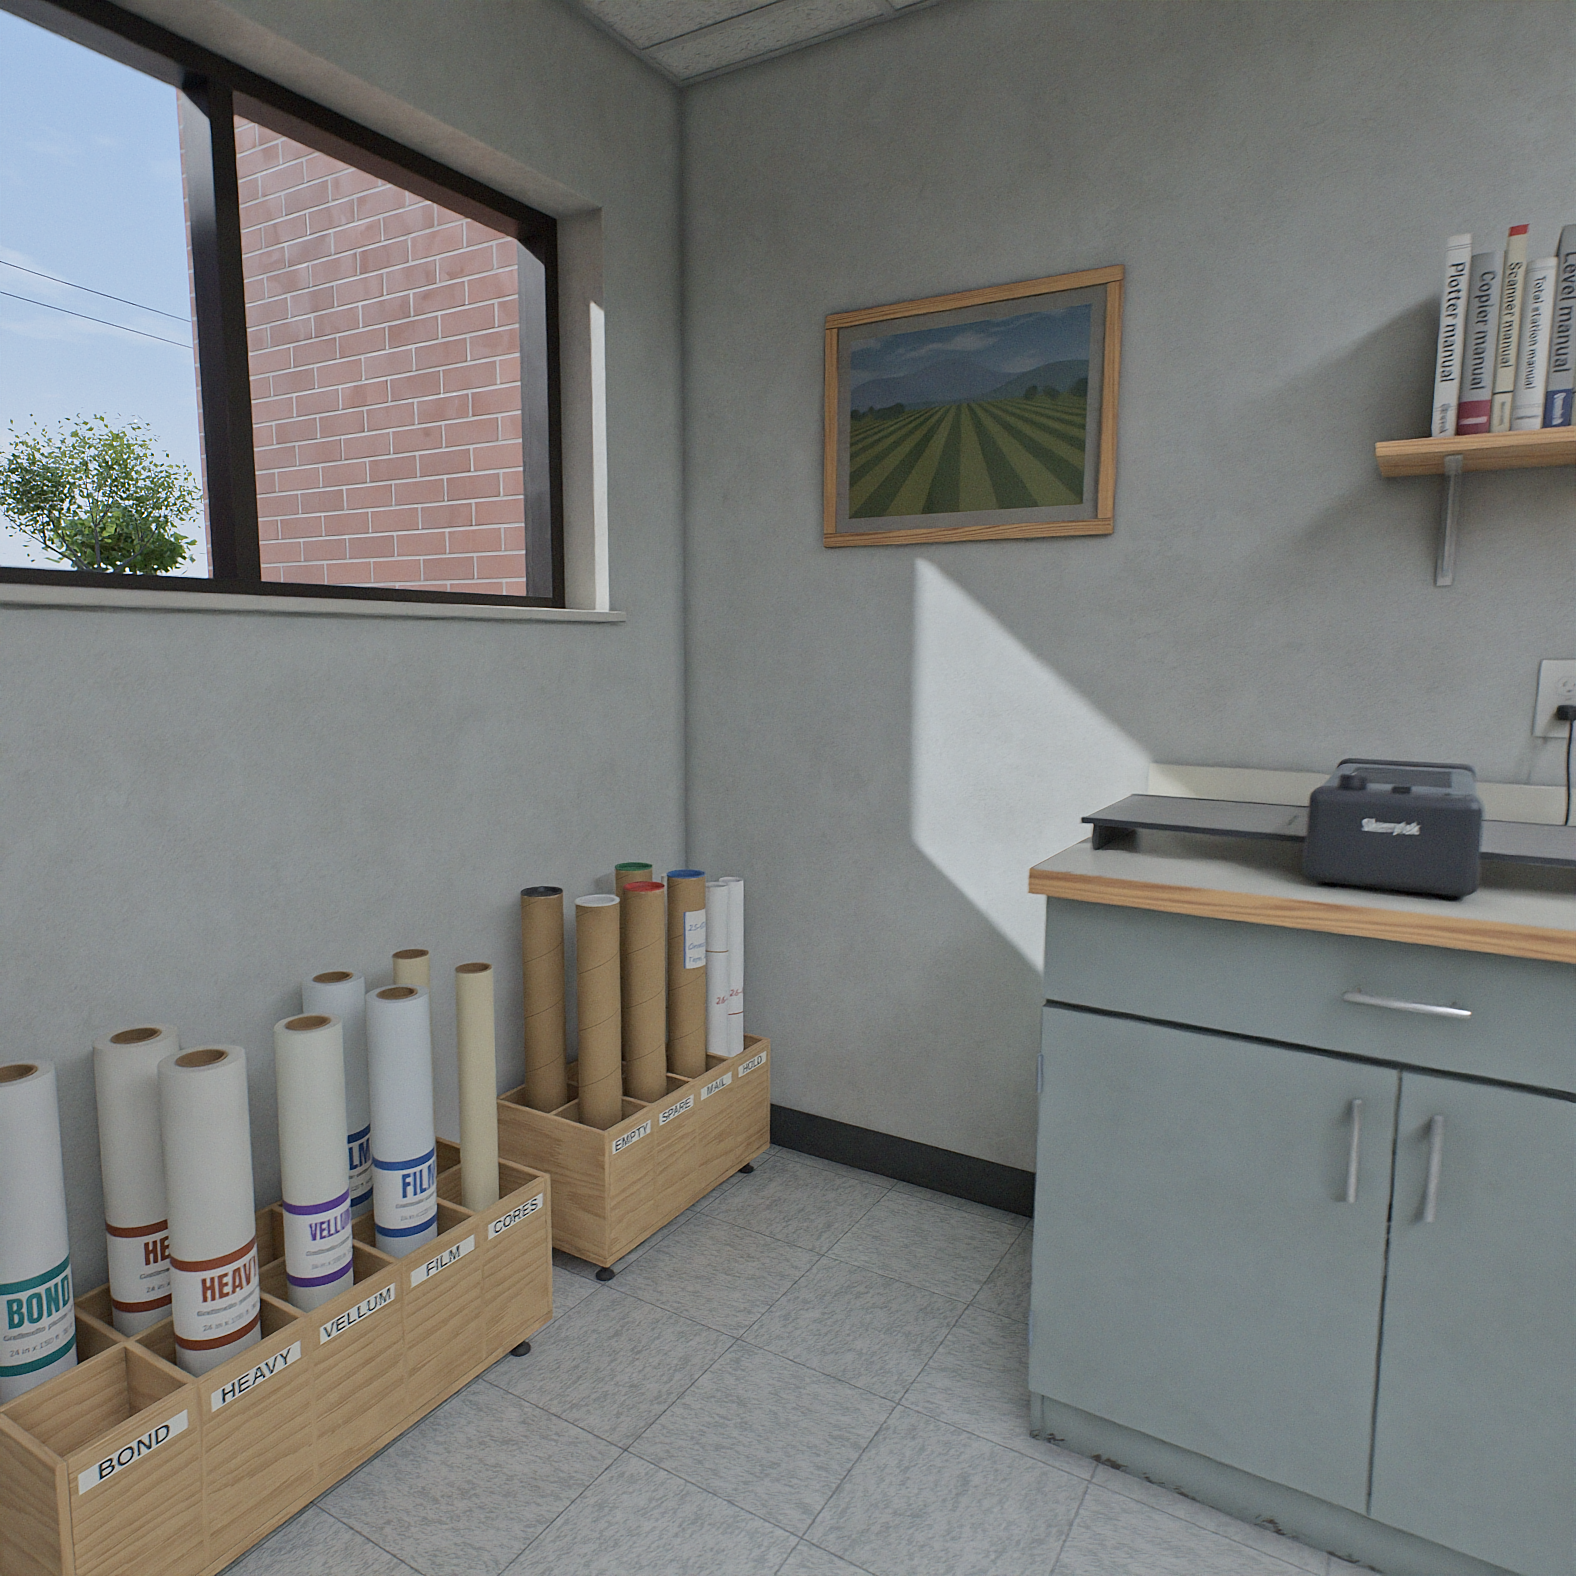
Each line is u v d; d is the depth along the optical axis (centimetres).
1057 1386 160.1
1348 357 182.4
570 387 234.5
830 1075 251.2
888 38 217.8
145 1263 144.2
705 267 245.5
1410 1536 139.7
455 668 200.2
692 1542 146.1
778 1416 169.8
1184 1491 154.4
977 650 221.6
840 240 227.7
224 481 175.8
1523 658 174.3
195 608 156.2
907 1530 148.3
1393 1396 136.6
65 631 143.5
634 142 232.3
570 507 238.1
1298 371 186.4
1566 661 171.0
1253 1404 145.6
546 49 209.0
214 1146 134.7
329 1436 148.3
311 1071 146.8
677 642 257.6
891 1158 244.6
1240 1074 141.9
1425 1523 136.3
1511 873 145.5
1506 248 158.2
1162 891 138.5
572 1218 204.3
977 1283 205.2
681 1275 207.2
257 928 170.0
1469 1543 134.0
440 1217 173.7
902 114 217.9
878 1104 245.3
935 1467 159.6
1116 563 205.5
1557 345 150.3
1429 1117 131.1
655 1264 210.9
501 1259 174.2
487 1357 173.3
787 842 250.5
